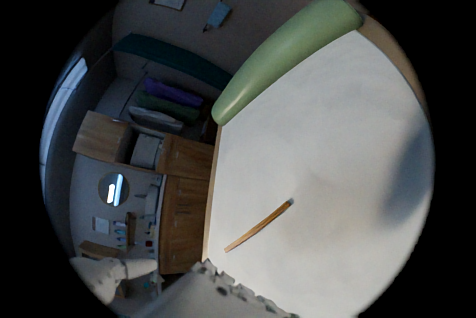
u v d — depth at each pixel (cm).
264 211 19.9
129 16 41.4
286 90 21.9
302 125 17.4
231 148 36.9
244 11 67.1
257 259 17.7
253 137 28.2
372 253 5.3
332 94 13.5
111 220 98.7
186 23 76.8
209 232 36.6
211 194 42.2
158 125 147.6
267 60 21.6
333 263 8.4
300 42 15.5
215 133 228.1
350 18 6.1
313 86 16.4
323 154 13.7
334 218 10.6
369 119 9.0
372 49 6.5
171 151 121.8
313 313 5.9
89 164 92.3
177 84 167.7
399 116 5.5
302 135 17.1
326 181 12.7
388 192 6.2
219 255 28.1
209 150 151.2
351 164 10.4
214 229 34.0
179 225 111.7
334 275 7.5
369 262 5.1
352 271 6.1
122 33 59.5
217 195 37.5
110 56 79.3
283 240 15.1
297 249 12.9
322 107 14.8
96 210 87.7
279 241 15.6
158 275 78.2
